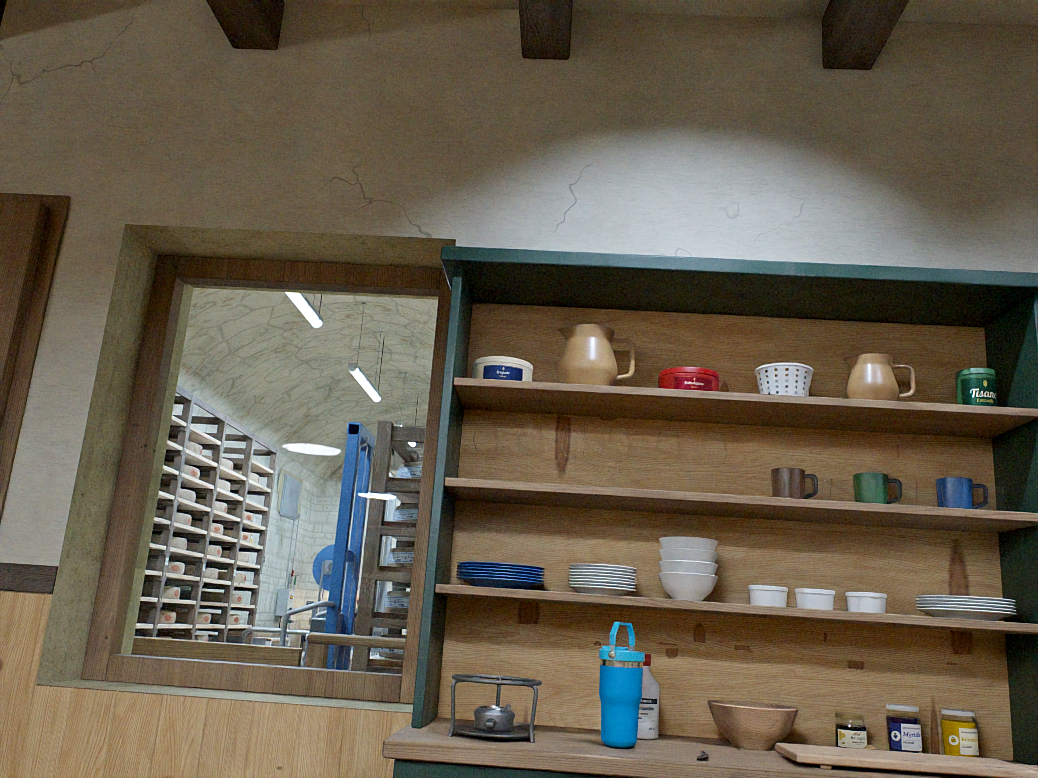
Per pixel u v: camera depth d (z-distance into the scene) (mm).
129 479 2601
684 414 2265
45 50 2735
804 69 2613
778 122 2573
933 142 2537
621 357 2395
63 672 2379
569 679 2191
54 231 2562
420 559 2508
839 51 2526
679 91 2611
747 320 2408
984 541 2235
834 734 2134
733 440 2326
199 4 2755
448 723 2066
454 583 2261
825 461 2302
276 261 2759
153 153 2629
